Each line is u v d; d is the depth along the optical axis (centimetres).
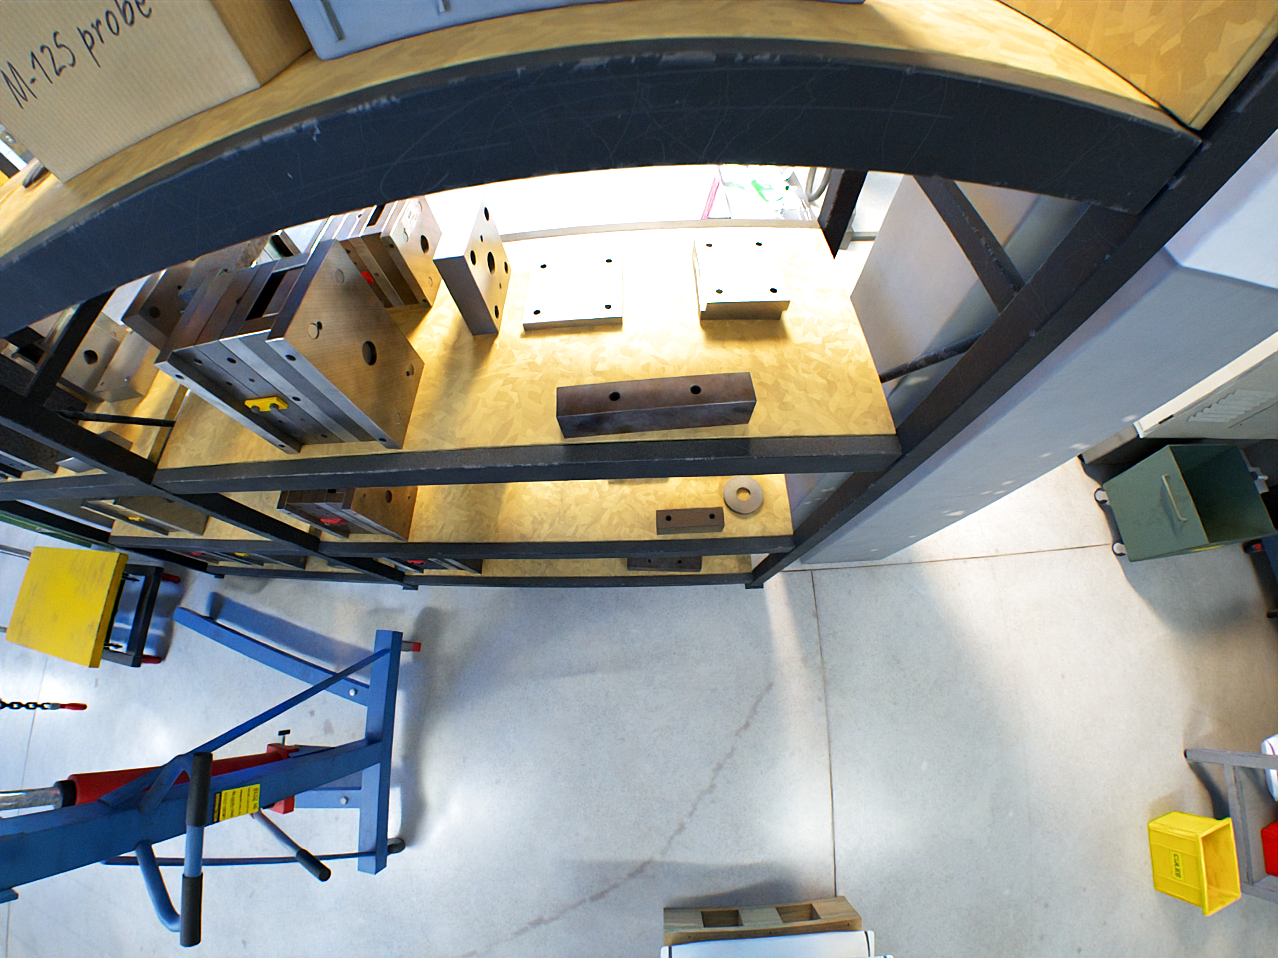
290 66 23.2
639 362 61.0
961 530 150.4
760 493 102.9
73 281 22.1
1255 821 72.2
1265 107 9.9
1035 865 99.5
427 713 140.5
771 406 56.5
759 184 149.2
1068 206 33.9
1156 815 96.4
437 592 158.2
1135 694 115.6
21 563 181.8
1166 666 117.0
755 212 143.7
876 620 141.1
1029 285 29.0
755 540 99.8
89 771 131.1
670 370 60.1
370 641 152.1
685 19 17.4
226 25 17.5
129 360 70.1
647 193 247.3
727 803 122.6
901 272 63.3
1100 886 91.3
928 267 55.8
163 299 56.0
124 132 22.1
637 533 102.8
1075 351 40.4
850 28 16.5
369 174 19.9
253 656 136.1
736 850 116.2
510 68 15.8
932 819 112.2
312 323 40.0
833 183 63.4
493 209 254.1
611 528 103.8
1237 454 105.8
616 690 140.1
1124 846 94.9
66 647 118.9
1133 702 114.7
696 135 18.8
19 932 94.6
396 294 68.1
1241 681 107.1
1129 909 85.2
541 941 107.8
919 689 130.0
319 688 96.6
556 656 146.1
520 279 70.4
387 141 18.3
